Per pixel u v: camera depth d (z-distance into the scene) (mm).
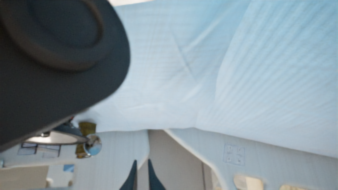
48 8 66
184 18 244
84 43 72
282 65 323
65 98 68
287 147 752
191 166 959
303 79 343
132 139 819
